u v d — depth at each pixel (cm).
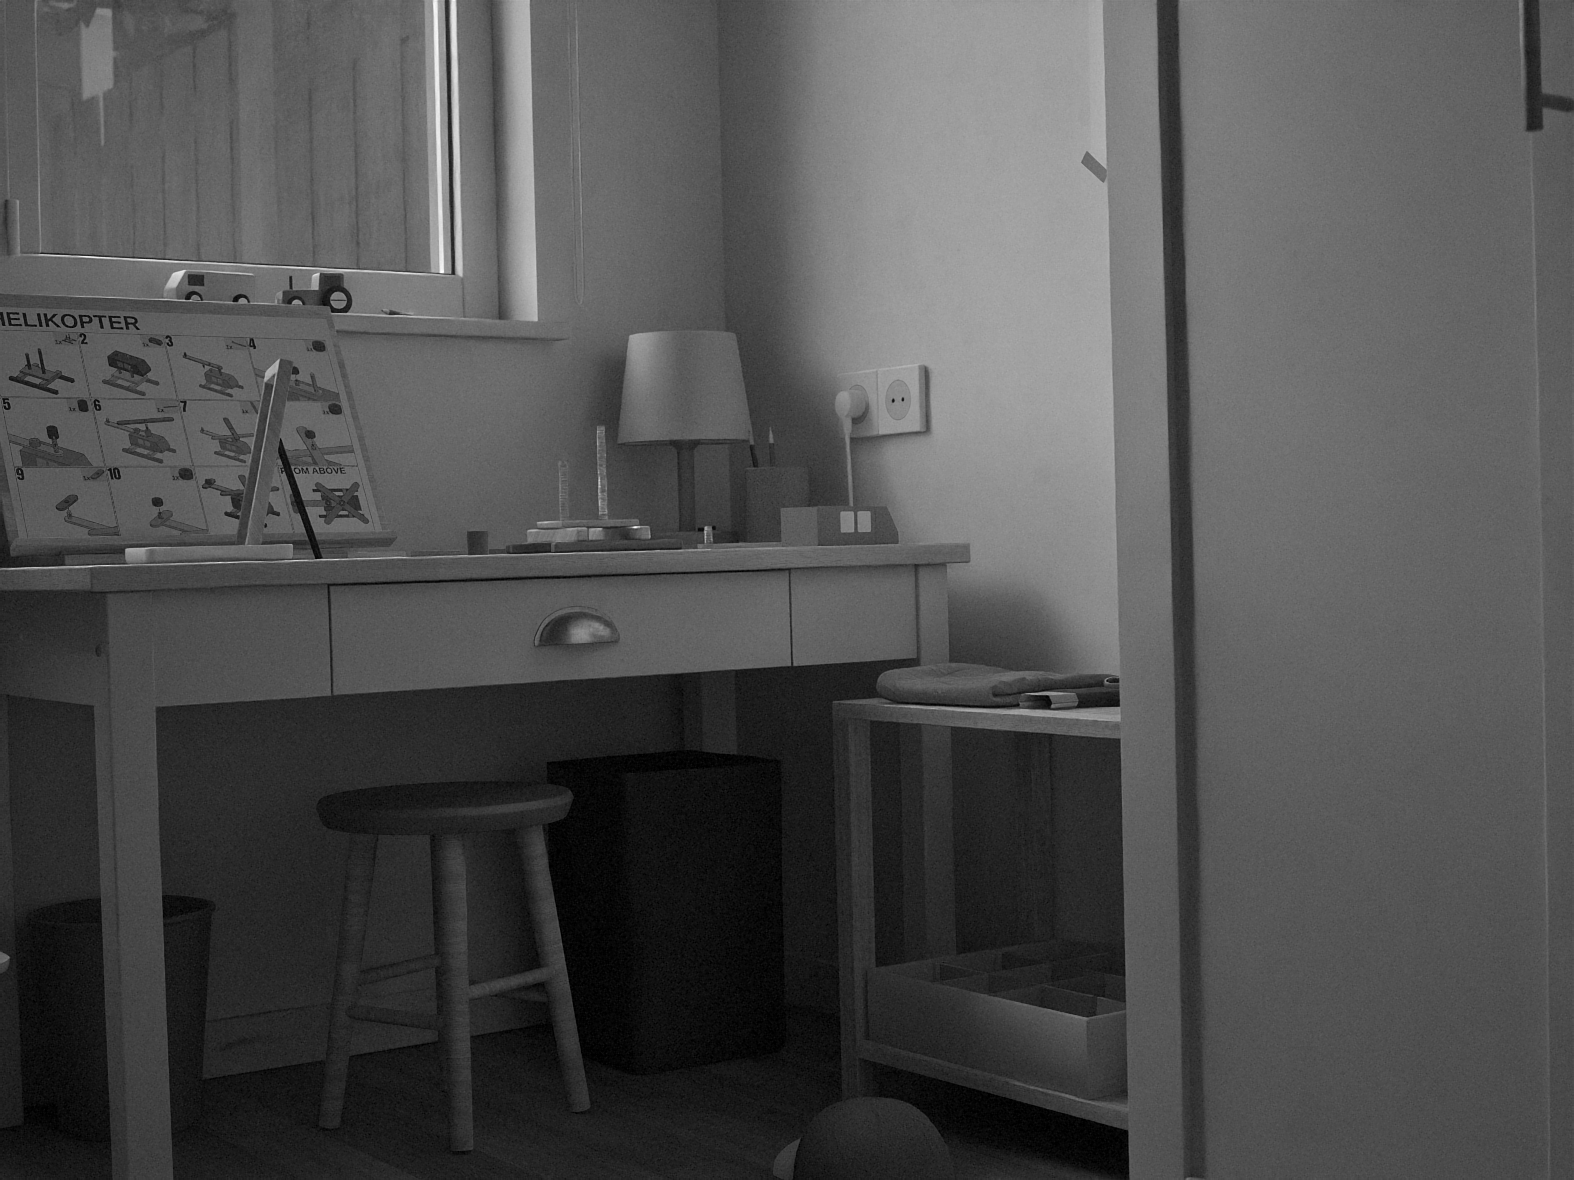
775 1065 267.9
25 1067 253.8
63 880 257.7
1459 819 149.2
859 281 287.7
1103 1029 216.2
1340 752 157.3
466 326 284.7
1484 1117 148.2
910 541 281.0
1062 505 258.4
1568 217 139.9
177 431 250.4
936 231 275.0
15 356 244.1
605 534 251.7
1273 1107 163.3
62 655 219.4
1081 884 257.8
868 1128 209.6
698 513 309.8
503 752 291.8
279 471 255.0
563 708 297.1
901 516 282.3
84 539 236.0
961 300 271.6
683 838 267.2
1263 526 162.5
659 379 286.0
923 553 259.7
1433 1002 151.4
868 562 254.9
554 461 296.3
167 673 209.2
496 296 302.5
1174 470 169.1
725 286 312.1
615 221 301.9
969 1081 228.6
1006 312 265.1
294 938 274.6
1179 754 169.4
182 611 210.1
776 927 274.4
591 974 270.8
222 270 279.6
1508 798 146.0
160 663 208.8
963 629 273.3
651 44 305.2
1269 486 161.9
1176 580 169.2
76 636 215.8
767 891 273.7
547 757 295.7
